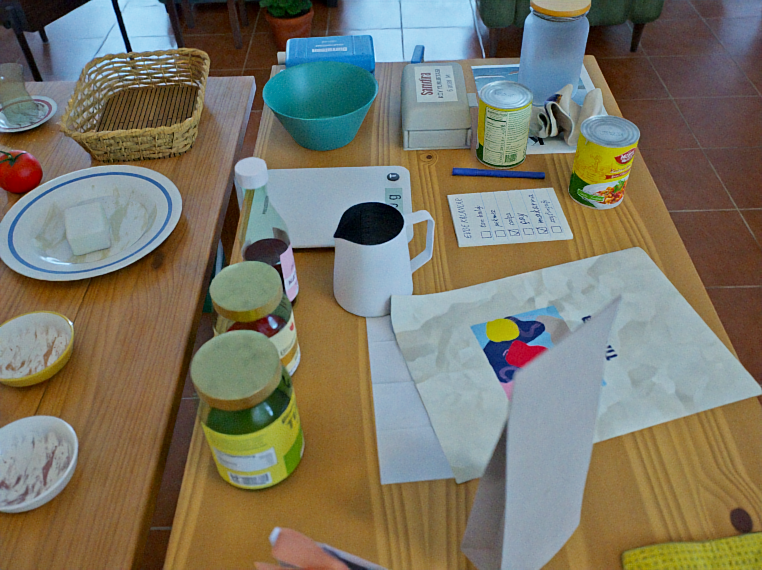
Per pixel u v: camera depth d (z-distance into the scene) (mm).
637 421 708
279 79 1091
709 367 755
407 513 647
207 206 1018
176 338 837
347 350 789
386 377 760
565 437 512
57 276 888
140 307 876
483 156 1029
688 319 805
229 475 648
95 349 828
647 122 2484
